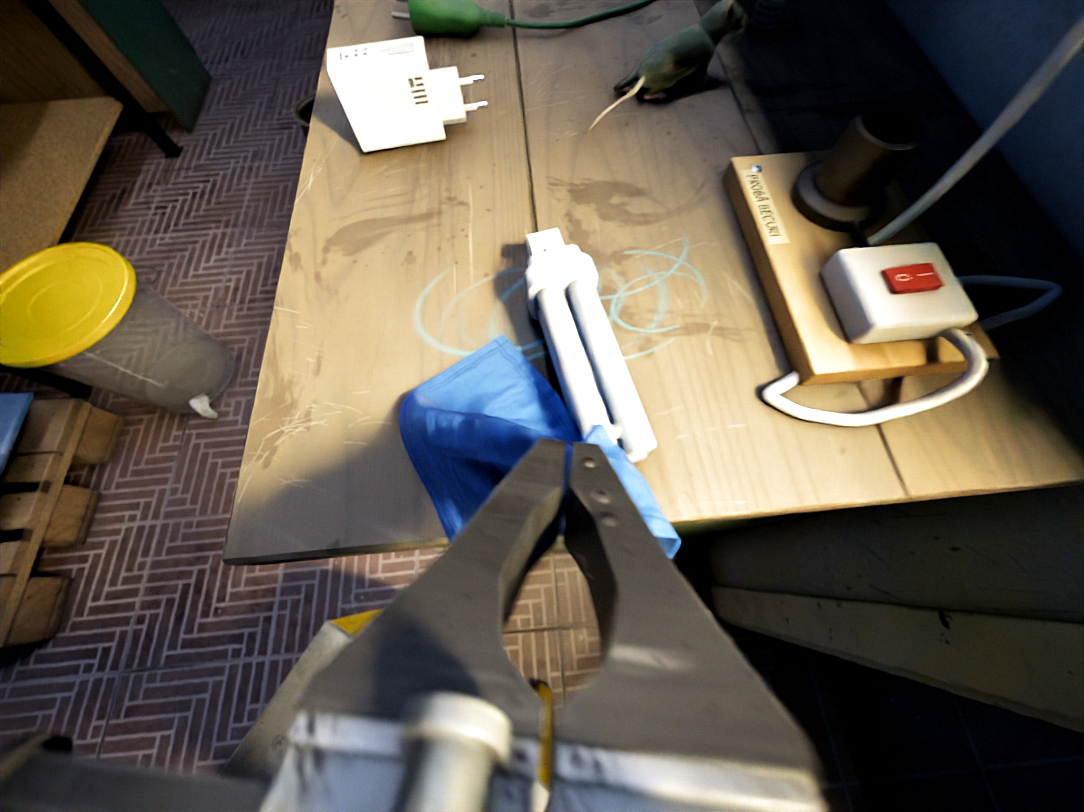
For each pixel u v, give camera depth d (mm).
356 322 268
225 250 1438
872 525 488
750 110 345
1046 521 317
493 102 354
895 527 456
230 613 993
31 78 1464
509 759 64
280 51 1901
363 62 276
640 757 65
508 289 277
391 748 64
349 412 243
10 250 1178
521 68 372
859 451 230
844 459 228
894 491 221
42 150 1343
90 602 1006
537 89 360
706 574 1011
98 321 875
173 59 1623
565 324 220
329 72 275
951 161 318
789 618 660
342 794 61
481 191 313
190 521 1079
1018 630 332
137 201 1537
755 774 64
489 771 64
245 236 1462
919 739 879
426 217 303
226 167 1602
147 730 905
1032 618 325
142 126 1522
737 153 325
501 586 87
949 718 893
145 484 1119
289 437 238
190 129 1676
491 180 317
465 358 254
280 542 215
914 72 362
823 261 260
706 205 304
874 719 894
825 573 580
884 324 217
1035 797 840
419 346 260
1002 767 859
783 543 679
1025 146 309
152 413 1200
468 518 203
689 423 238
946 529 397
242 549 214
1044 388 243
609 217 301
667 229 295
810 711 901
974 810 833
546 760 563
